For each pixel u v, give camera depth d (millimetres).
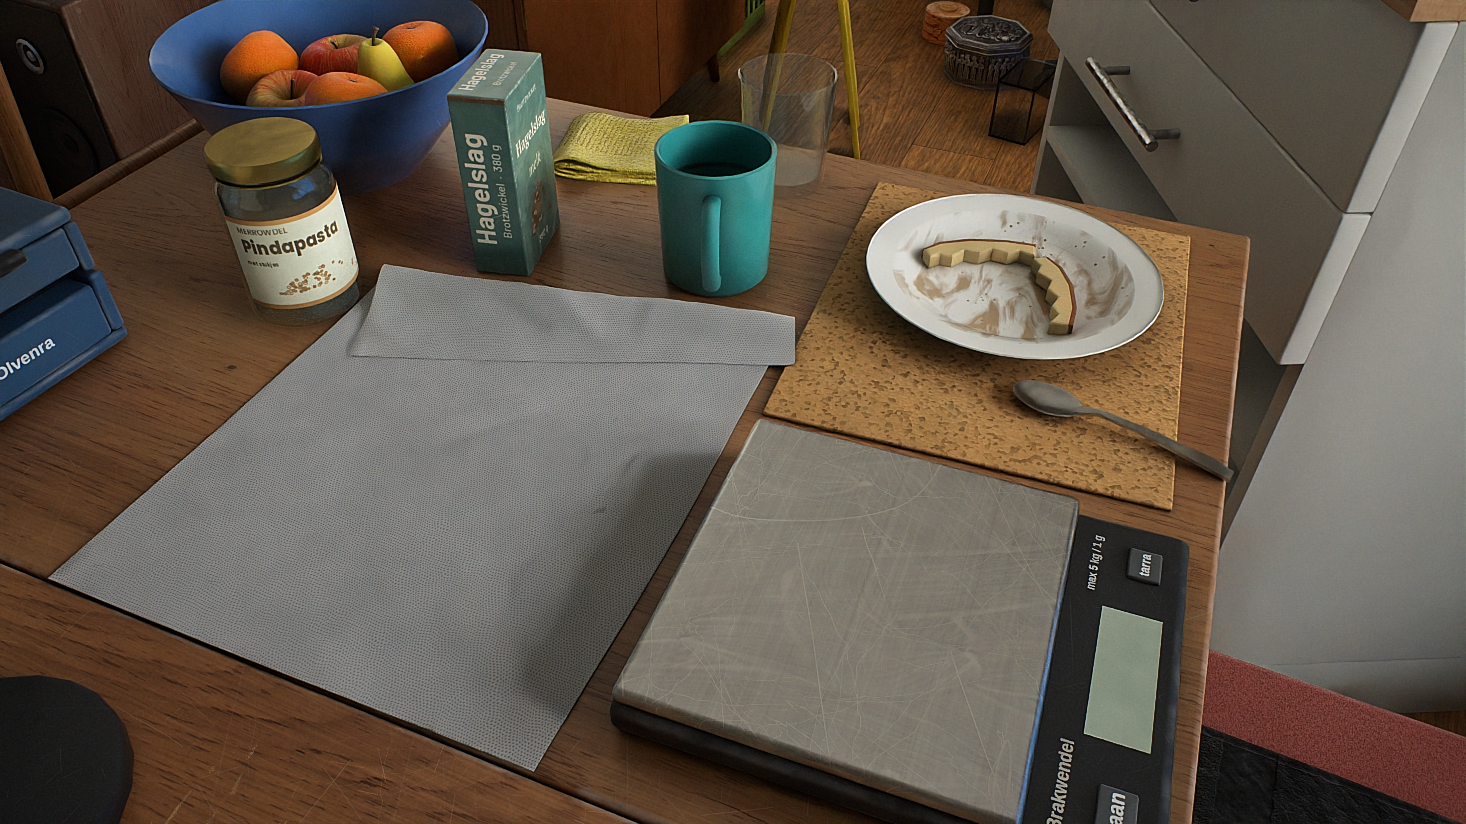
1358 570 1178
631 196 859
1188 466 631
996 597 516
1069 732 474
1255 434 1109
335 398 671
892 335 719
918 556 535
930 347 710
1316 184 913
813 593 517
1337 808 780
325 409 664
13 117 1212
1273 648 1266
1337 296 929
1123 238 776
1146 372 691
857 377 686
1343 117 869
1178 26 1146
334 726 499
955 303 738
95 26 1542
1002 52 2655
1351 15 855
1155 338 718
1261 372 1185
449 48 870
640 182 872
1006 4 3158
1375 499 1103
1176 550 553
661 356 700
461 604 551
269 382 685
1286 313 959
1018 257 773
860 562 532
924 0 3179
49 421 656
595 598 554
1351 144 860
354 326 727
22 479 619
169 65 822
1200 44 1100
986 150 2489
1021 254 770
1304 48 919
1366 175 851
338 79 778
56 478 620
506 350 706
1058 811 446
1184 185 1143
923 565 530
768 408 663
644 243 808
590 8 1964
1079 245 781
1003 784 443
